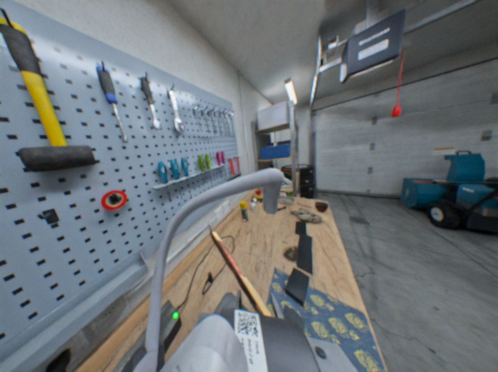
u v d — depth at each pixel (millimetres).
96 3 344
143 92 425
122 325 366
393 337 736
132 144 395
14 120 235
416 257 1134
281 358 62
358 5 684
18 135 238
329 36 869
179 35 574
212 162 735
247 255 586
